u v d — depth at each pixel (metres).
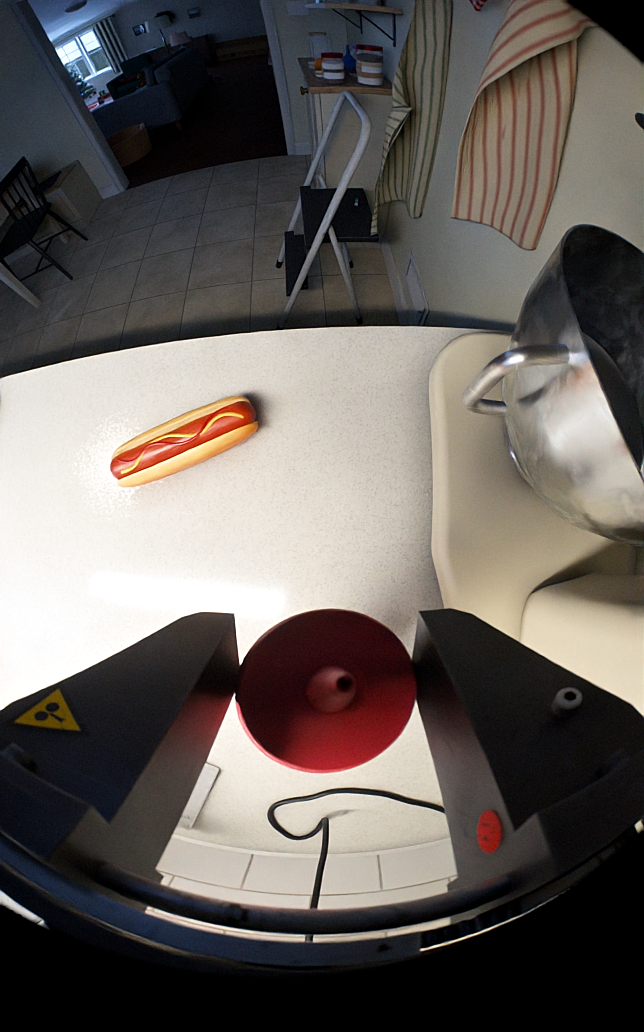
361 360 0.307
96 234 1.820
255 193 1.666
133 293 1.572
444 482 0.237
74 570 0.296
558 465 0.128
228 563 0.279
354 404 0.298
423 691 0.065
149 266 1.611
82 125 1.250
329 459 0.289
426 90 0.401
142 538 0.295
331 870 0.136
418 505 0.267
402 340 0.307
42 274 1.822
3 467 0.345
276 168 1.727
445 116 0.454
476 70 0.243
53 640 0.279
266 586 0.269
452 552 0.221
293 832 0.186
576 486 0.118
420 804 0.174
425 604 0.245
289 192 1.628
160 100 1.761
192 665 0.063
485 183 0.351
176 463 0.278
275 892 0.103
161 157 2.035
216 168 1.826
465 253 0.623
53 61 0.639
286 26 0.739
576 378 0.101
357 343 0.312
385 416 0.291
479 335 0.260
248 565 0.276
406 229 1.022
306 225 0.929
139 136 1.893
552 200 0.273
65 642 0.277
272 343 0.325
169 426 0.285
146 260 1.631
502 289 0.503
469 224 0.562
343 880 0.115
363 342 0.312
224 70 3.011
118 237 1.753
